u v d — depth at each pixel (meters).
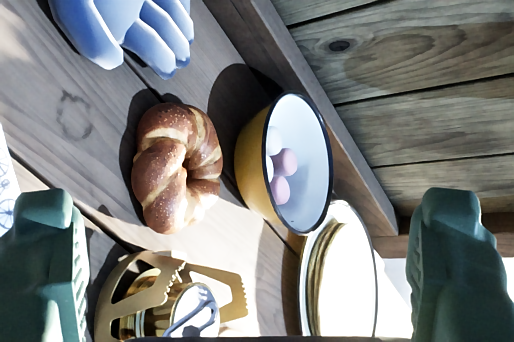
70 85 0.430
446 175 0.747
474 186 0.749
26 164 0.395
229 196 0.585
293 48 0.624
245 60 0.633
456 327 0.120
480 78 0.607
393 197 0.822
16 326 0.119
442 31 0.566
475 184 0.745
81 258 0.161
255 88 0.645
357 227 0.806
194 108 0.509
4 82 0.384
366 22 0.584
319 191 0.655
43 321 0.122
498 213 0.781
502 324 0.120
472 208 0.151
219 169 0.522
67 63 0.429
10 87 0.387
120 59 0.435
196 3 0.568
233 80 0.610
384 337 0.979
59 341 0.130
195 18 0.564
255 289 0.609
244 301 0.477
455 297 0.128
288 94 0.589
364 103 0.681
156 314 0.425
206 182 0.510
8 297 0.128
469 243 0.150
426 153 0.722
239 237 0.593
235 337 0.062
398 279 1.332
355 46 0.614
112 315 0.417
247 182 0.567
